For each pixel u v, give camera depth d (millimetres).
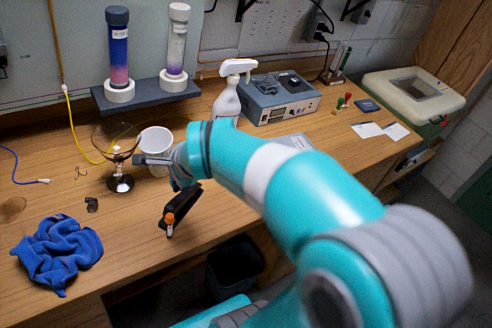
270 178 238
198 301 1407
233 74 804
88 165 730
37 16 551
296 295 216
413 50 1809
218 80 1084
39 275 496
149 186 729
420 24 1640
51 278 500
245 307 425
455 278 157
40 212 613
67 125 808
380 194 1957
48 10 556
